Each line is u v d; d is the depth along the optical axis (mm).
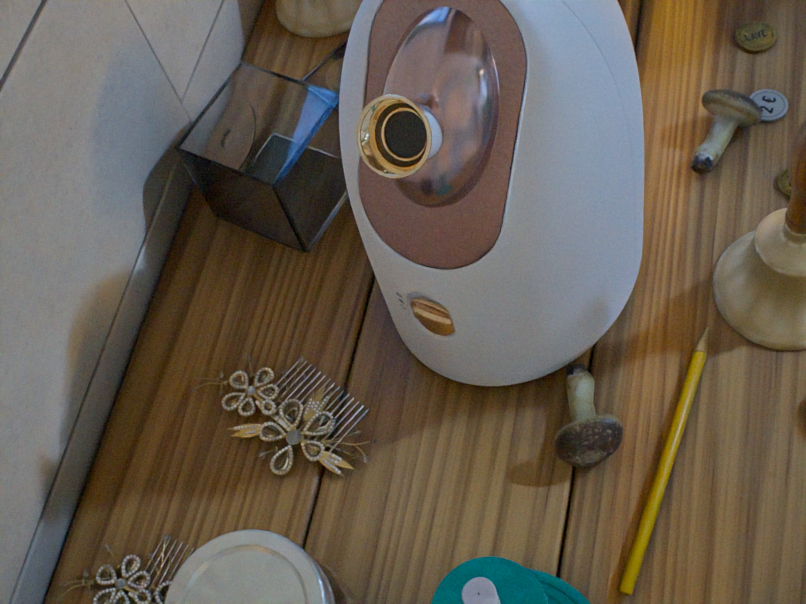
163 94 682
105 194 627
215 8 740
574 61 443
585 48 447
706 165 639
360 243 678
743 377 584
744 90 680
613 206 511
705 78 691
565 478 575
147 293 690
